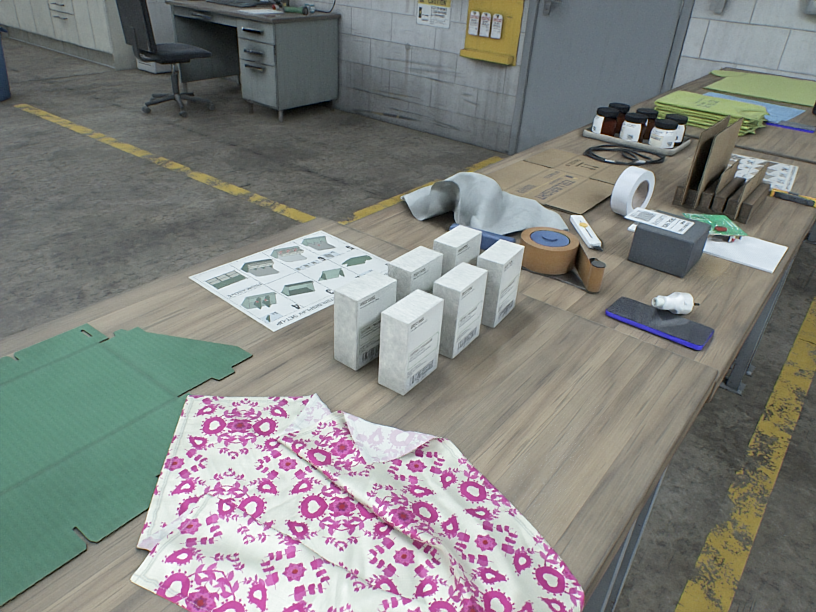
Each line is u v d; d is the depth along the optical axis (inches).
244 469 25.71
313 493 24.84
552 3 155.40
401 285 33.48
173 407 28.61
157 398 29.08
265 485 25.05
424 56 183.21
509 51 166.32
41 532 22.47
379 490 24.63
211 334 34.03
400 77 191.15
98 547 22.21
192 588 20.97
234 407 28.94
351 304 30.17
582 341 35.56
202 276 39.44
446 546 22.26
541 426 29.12
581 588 21.86
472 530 23.71
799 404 86.19
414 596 21.21
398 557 22.51
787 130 88.71
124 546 22.31
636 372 33.26
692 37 139.36
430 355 31.36
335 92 206.50
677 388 32.26
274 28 178.48
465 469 26.43
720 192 58.30
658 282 45.88
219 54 222.24
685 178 67.28
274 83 186.12
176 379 30.35
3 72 194.62
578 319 37.62
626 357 34.43
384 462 26.47
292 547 22.29
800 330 103.39
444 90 183.40
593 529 24.16
